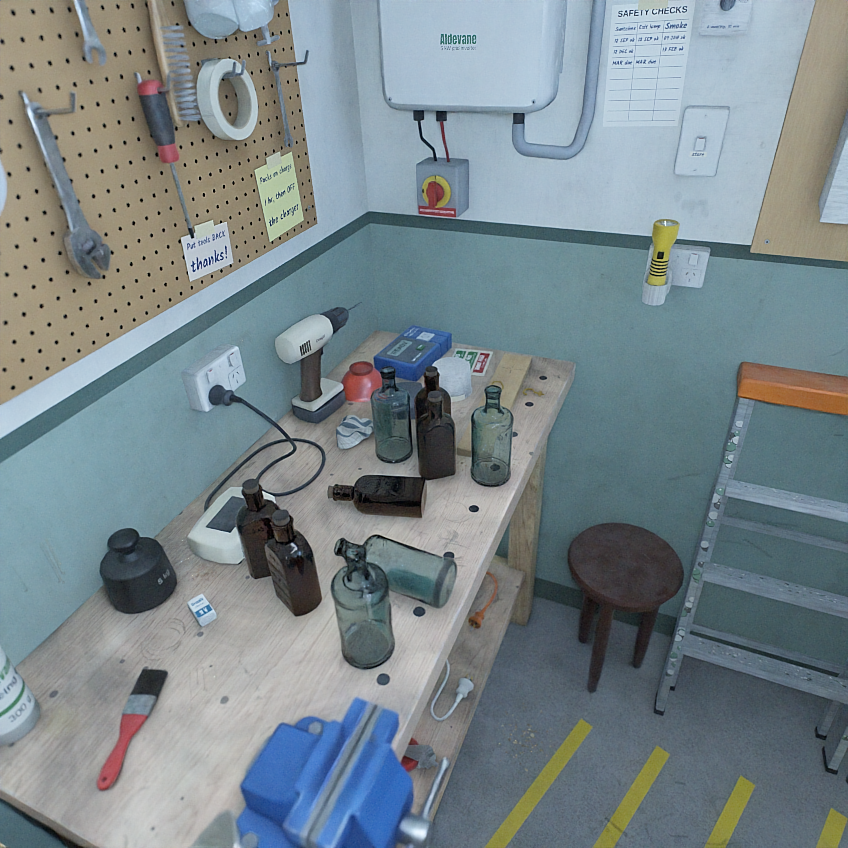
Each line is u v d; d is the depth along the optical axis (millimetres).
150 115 859
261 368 1280
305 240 1334
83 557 960
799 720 1696
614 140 1255
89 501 950
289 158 1190
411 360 1468
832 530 1521
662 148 1228
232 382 1148
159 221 938
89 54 759
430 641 891
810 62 1058
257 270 1207
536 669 1854
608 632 1623
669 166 1240
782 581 1500
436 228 1509
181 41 858
